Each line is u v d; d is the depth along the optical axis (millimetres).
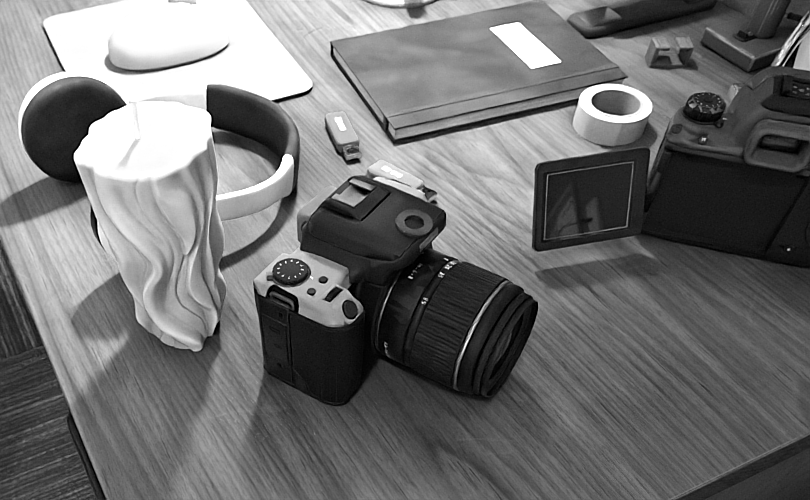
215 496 401
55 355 461
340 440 420
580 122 573
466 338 386
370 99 601
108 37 671
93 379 450
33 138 508
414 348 405
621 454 411
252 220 530
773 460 426
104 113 523
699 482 400
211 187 382
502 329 381
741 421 422
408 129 575
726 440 415
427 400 435
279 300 389
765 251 486
